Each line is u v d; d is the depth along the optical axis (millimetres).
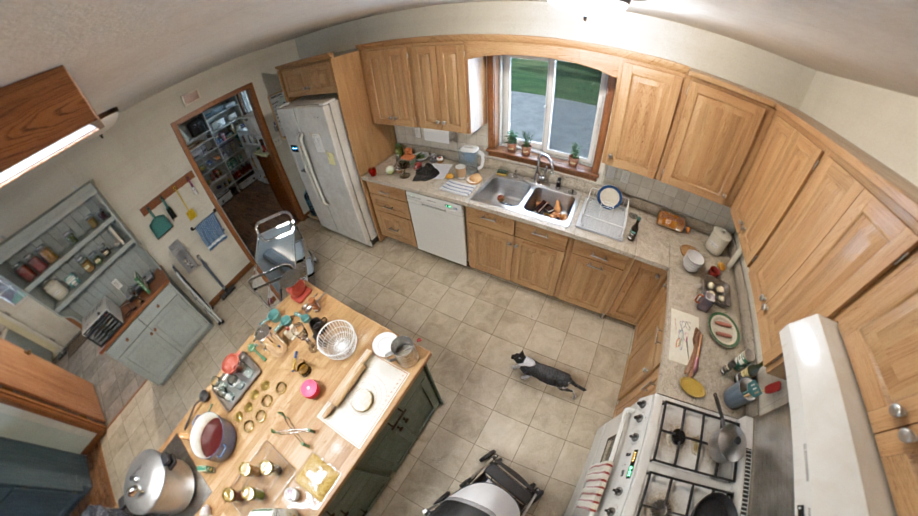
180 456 948
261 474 982
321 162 2650
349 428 1192
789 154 850
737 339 1318
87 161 1176
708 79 1116
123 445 1492
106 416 1646
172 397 1969
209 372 2228
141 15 180
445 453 1863
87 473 1181
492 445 1893
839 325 460
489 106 2297
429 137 2578
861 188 436
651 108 1437
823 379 411
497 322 2635
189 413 1137
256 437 1111
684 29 1176
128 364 1612
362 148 2662
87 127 321
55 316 2029
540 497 1596
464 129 2234
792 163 826
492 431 1968
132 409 1778
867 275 392
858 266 431
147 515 684
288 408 1242
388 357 1462
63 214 1005
